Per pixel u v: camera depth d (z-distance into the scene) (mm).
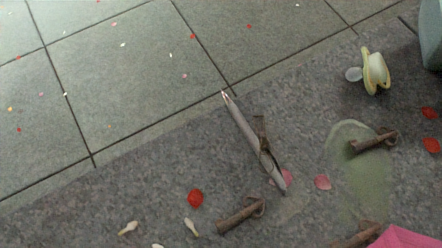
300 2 1572
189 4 1595
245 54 1460
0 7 1638
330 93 439
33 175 1265
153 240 370
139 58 1474
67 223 382
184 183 396
